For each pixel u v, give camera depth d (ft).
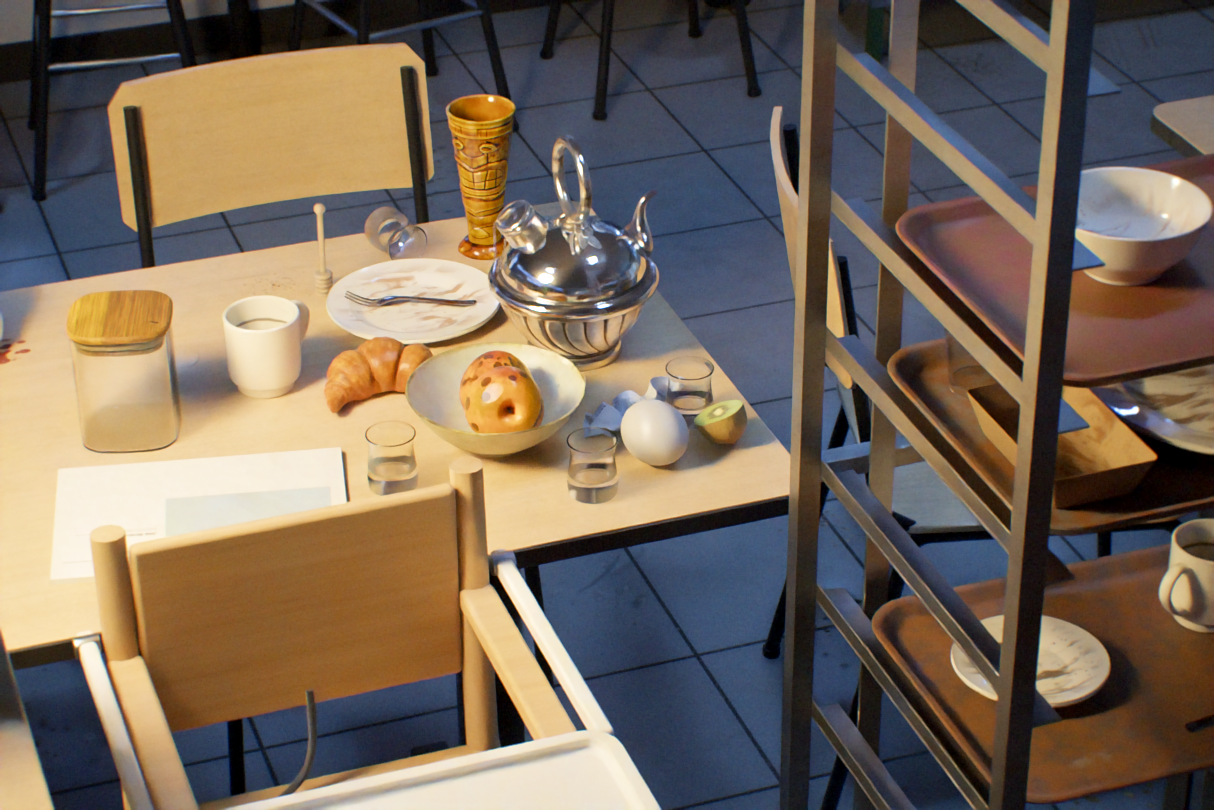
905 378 8.078
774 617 12.123
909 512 10.497
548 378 9.211
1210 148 11.093
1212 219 7.955
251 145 11.364
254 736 11.739
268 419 9.290
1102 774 7.955
